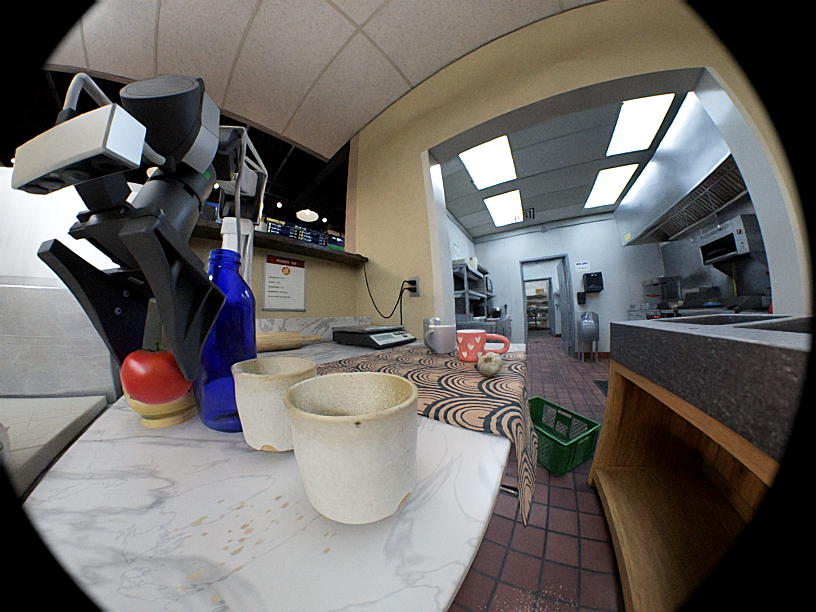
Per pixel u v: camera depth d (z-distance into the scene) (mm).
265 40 523
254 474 95
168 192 85
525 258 3488
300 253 1025
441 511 76
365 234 1323
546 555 304
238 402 116
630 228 1576
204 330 121
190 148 83
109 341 62
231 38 426
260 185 325
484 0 349
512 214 3003
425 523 70
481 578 300
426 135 976
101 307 58
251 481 88
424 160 983
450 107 852
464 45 662
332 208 5915
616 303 2295
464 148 934
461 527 64
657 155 712
